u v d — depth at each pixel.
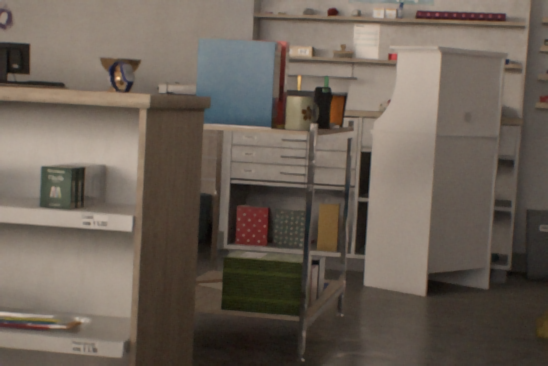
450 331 5.588
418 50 6.523
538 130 7.668
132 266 3.209
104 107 3.190
